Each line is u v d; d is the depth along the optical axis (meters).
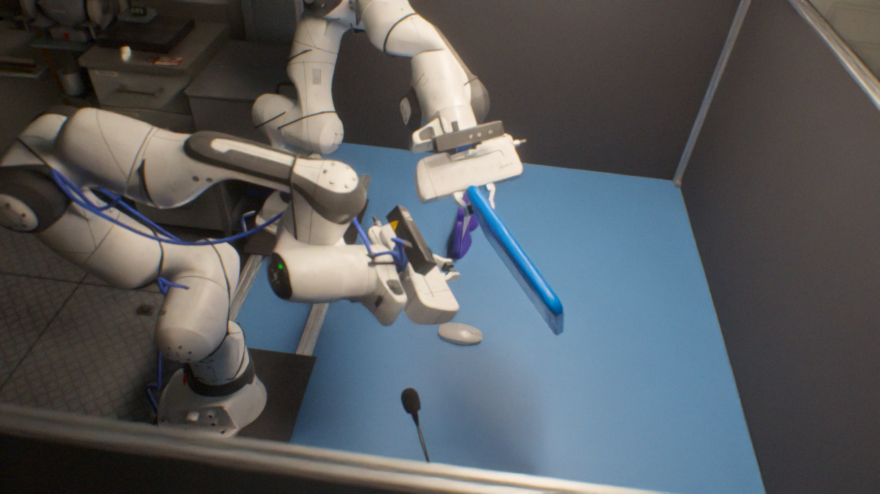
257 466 0.471
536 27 1.797
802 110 1.321
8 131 3.059
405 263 0.967
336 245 0.943
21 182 0.795
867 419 0.991
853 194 1.104
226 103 2.179
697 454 1.337
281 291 0.869
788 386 1.246
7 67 2.712
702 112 1.901
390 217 0.968
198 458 0.472
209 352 1.028
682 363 1.522
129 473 0.497
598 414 1.397
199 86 2.196
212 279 1.066
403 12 1.260
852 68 1.124
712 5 1.699
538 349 1.525
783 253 1.332
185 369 1.214
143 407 2.199
